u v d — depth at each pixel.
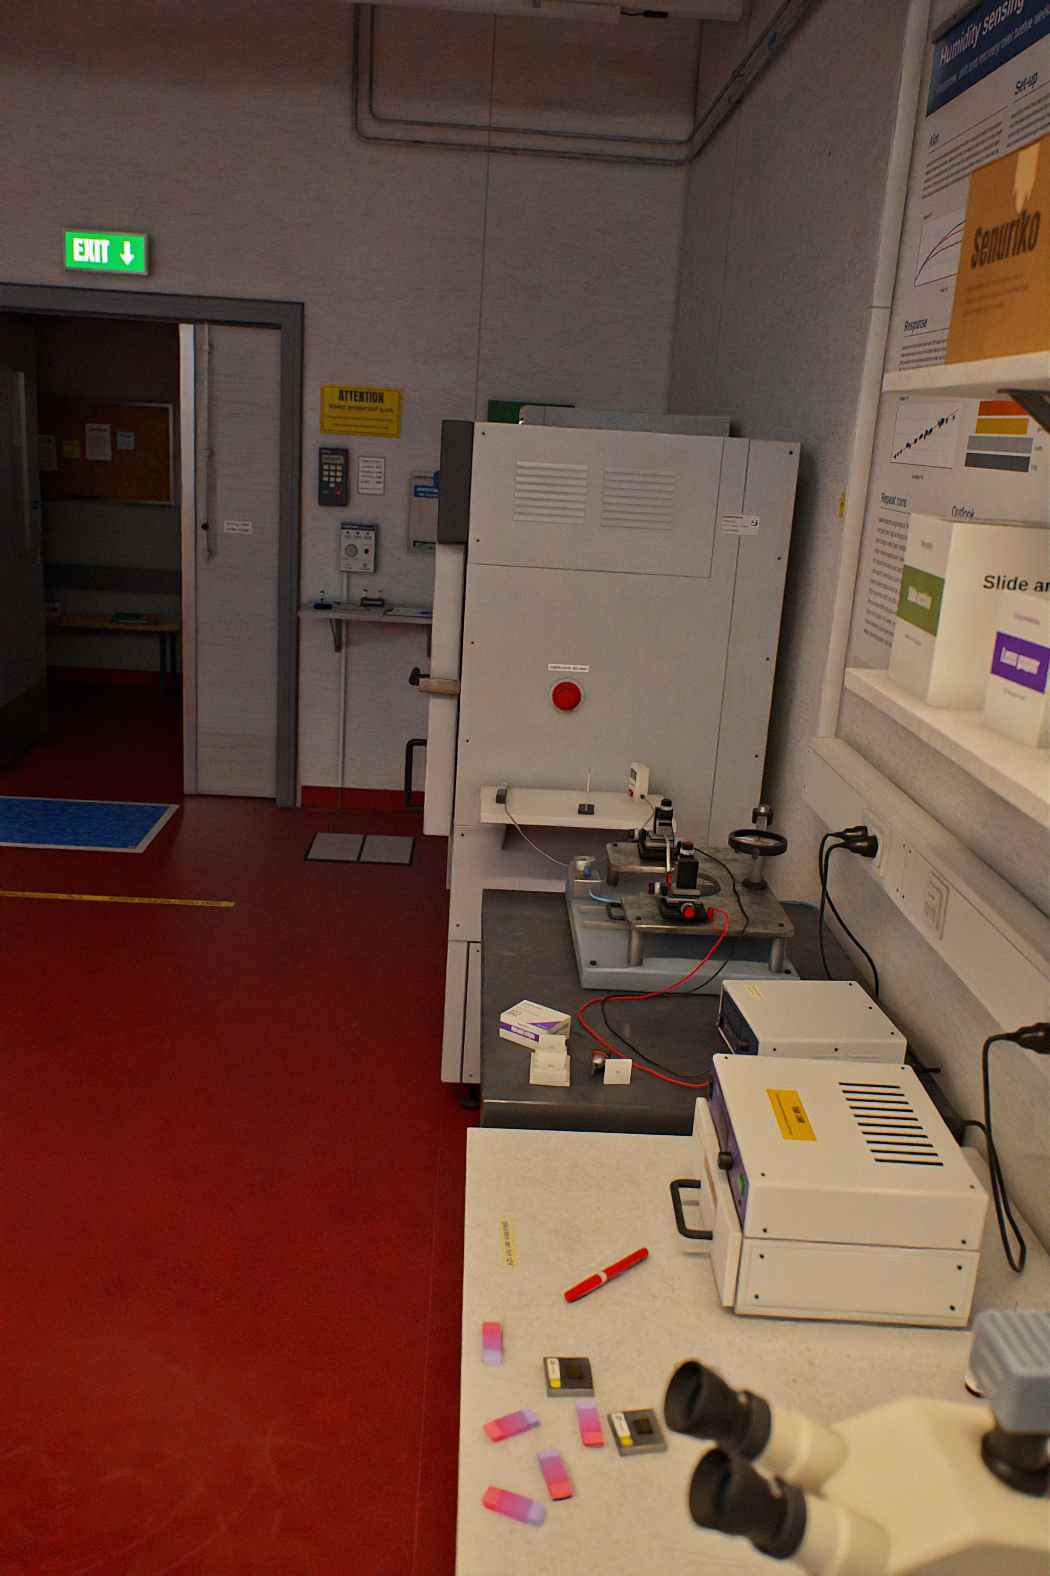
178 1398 2.302
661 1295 1.506
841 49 2.947
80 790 5.870
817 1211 1.432
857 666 2.571
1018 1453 0.717
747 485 2.887
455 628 3.015
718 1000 2.241
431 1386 2.369
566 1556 1.148
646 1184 1.728
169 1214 2.826
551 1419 1.306
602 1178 1.735
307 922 4.505
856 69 2.814
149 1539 2.012
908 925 2.213
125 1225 2.778
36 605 6.562
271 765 5.879
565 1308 1.473
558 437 2.847
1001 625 1.304
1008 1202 1.740
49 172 5.101
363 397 5.361
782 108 3.531
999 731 1.302
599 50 5.040
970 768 1.207
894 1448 0.745
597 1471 1.244
